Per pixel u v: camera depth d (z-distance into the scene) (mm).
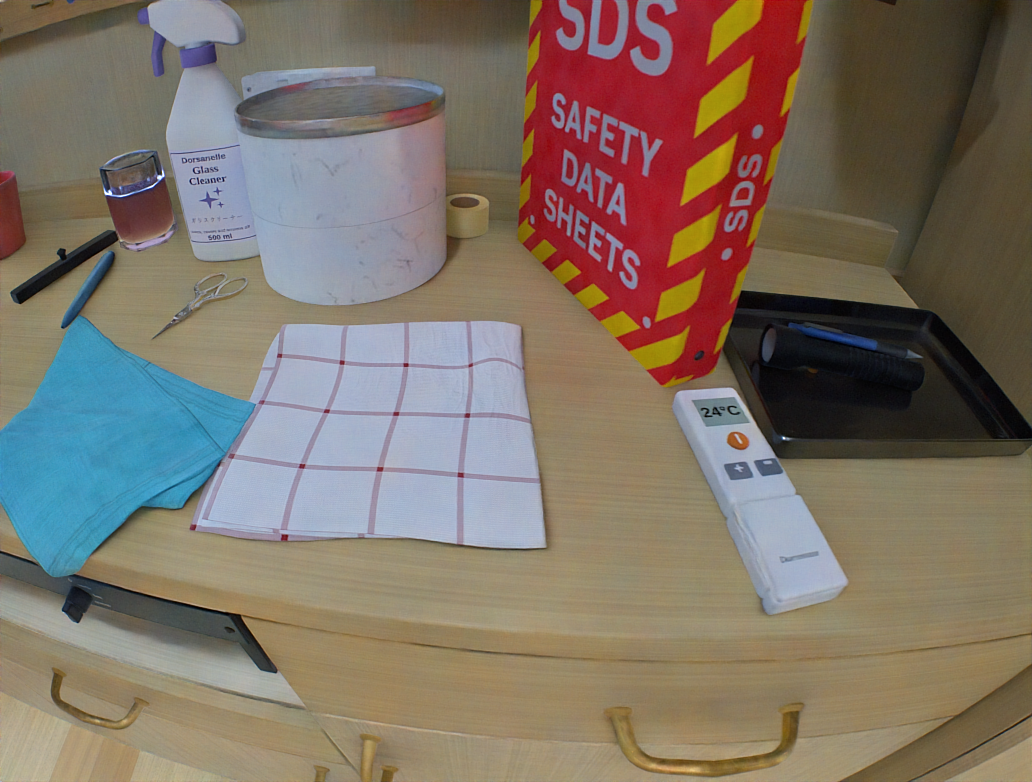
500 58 528
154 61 410
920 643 268
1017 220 407
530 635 265
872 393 409
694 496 331
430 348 417
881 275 588
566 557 296
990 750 356
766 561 274
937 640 267
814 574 267
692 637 261
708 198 313
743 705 330
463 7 495
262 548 289
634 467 348
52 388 365
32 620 470
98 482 294
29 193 612
